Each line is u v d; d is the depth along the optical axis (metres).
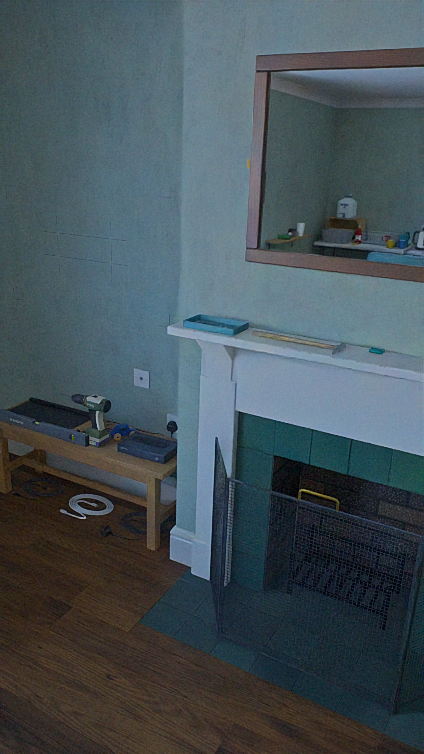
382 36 1.677
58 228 2.879
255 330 2.025
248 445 2.263
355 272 1.869
